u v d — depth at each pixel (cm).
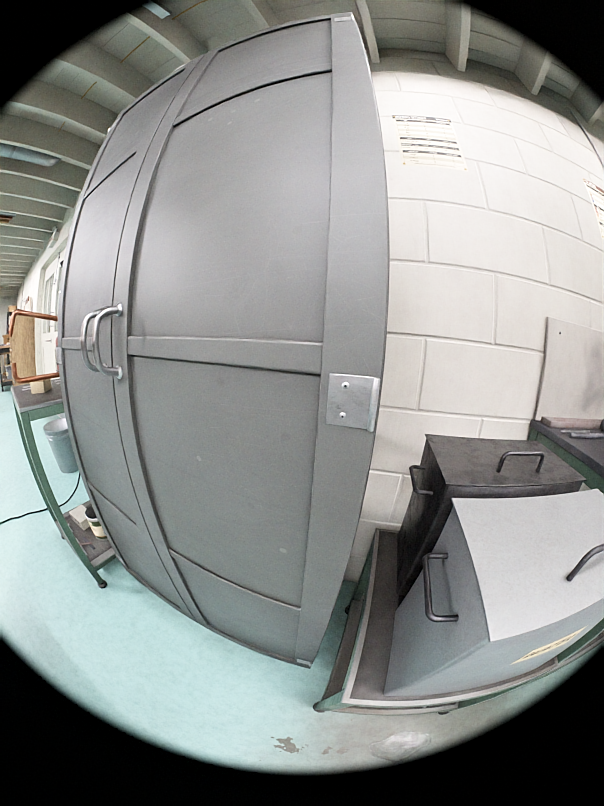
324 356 18.9
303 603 24.5
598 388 35.5
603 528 7.9
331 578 22.1
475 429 54.1
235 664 32.8
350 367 18.4
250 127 18.5
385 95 43.2
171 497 30.0
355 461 19.3
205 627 41.3
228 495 25.6
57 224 142.0
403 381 59.2
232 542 27.2
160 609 46.9
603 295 32.0
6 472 67.6
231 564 28.5
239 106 18.3
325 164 17.1
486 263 47.4
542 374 44.5
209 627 40.1
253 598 28.2
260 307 21.0
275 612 28.3
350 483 19.7
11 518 41.6
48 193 85.6
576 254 34.5
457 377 54.5
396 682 10.5
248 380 22.4
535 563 10.0
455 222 48.2
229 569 29.0
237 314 21.8
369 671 15.4
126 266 26.0
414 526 37.1
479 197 43.9
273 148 18.2
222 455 24.8
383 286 16.7
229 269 21.5
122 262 26.3
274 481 23.1
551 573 7.9
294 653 31.3
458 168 43.7
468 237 47.8
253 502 24.5
